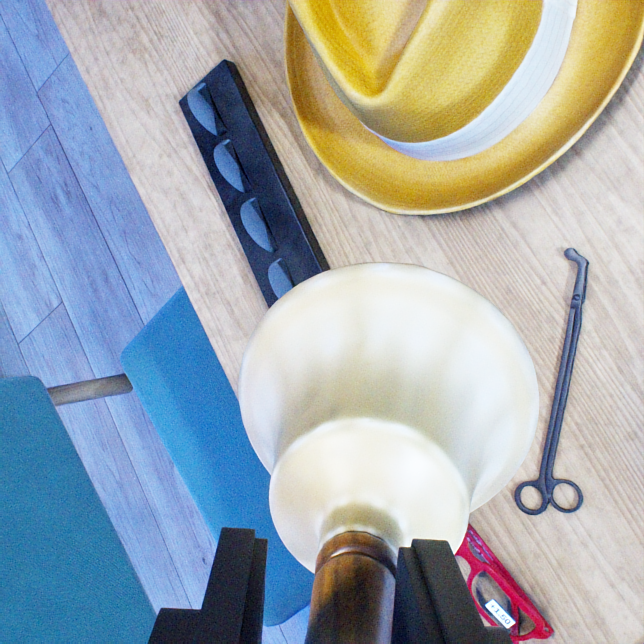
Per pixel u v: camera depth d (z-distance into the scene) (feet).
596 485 1.689
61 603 2.814
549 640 1.748
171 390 3.630
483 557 1.803
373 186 1.942
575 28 1.700
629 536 1.654
